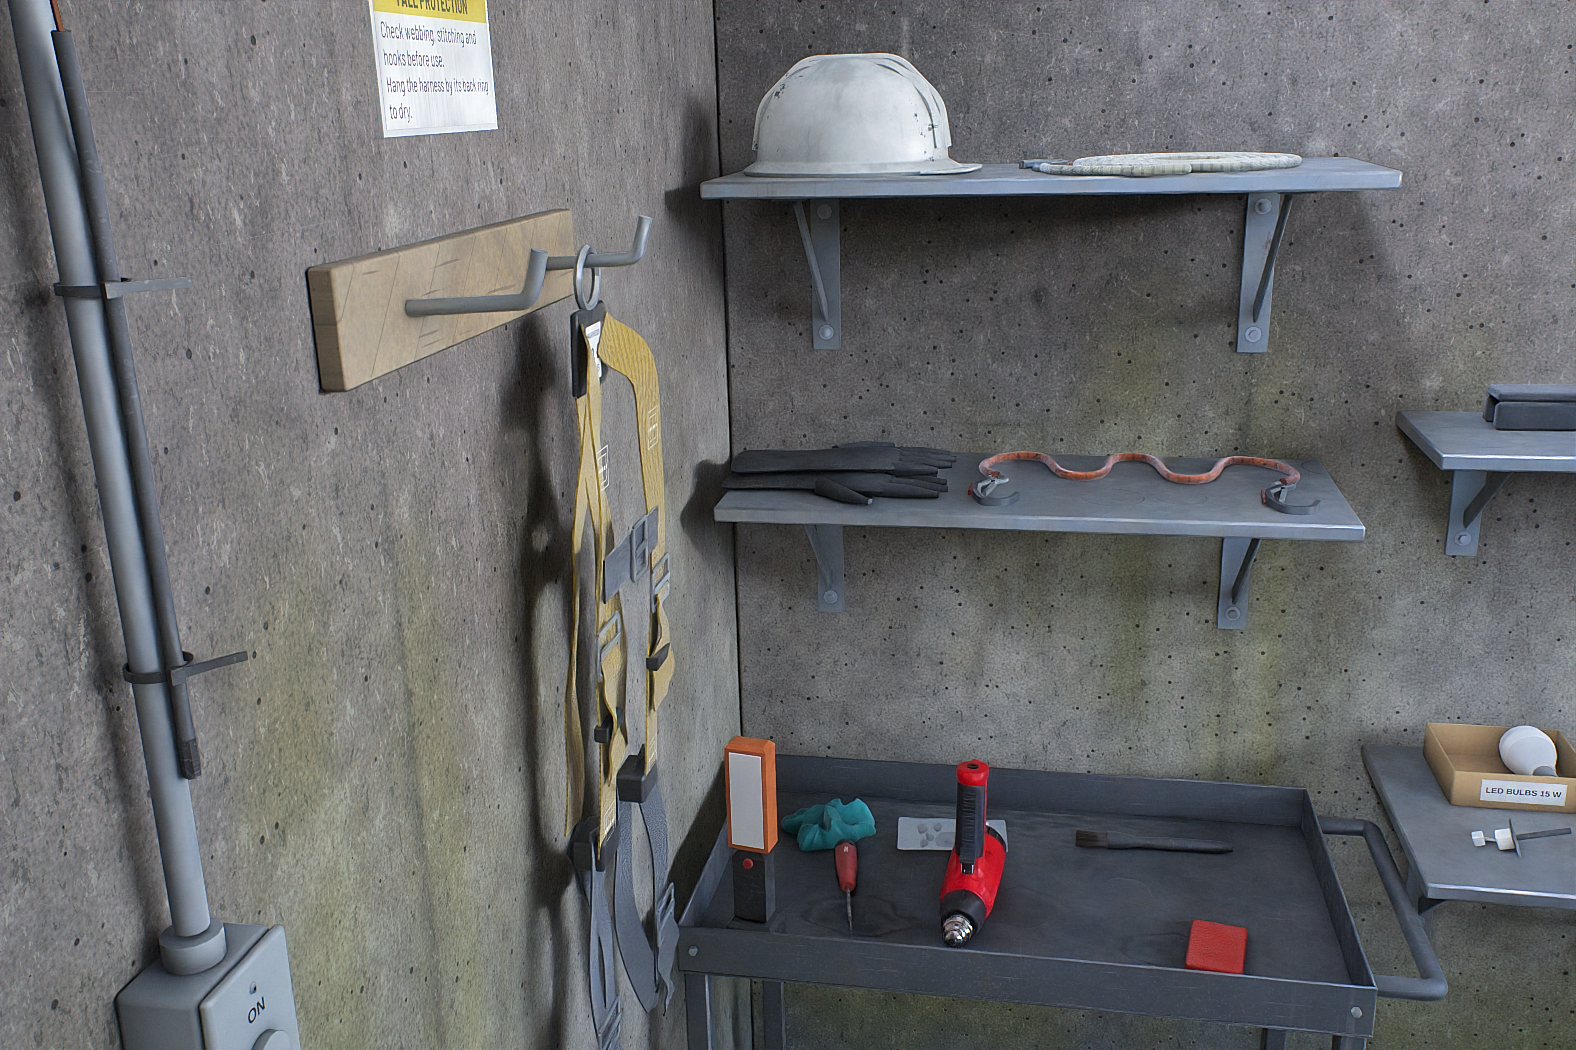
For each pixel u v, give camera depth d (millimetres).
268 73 849
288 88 871
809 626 2143
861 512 1749
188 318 778
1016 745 2139
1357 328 1875
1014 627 2084
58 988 695
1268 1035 2044
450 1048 1158
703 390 1920
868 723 2173
